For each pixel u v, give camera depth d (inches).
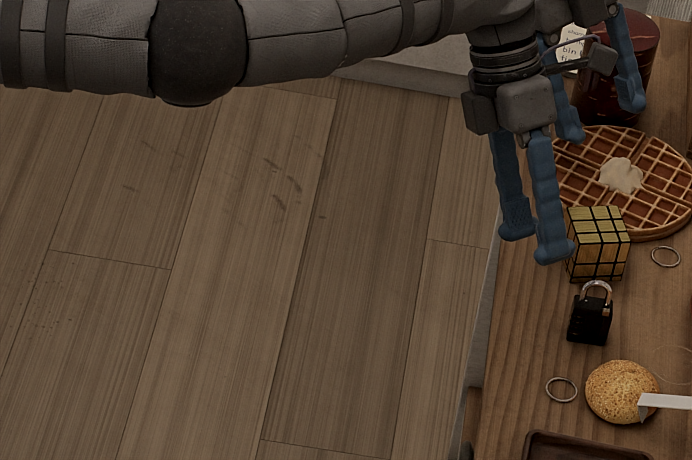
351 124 139.12
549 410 78.94
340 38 66.02
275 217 130.98
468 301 128.81
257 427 117.90
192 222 129.17
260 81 65.26
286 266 127.93
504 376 79.79
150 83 63.57
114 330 121.22
